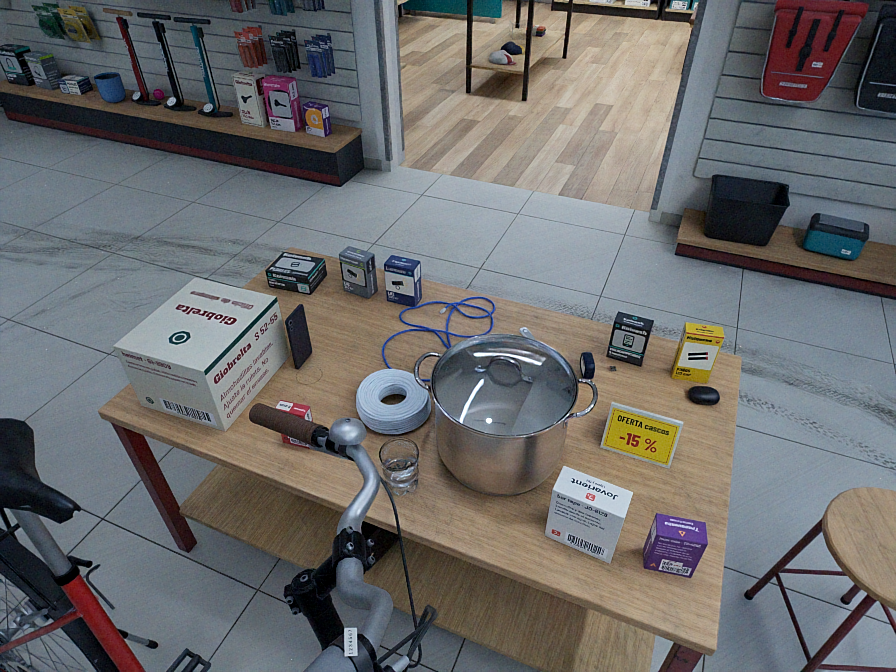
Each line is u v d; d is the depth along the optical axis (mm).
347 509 782
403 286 1707
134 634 1650
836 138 2752
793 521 1908
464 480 1231
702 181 3119
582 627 1480
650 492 1257
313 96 3717
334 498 1249
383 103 3574
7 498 908
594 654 1432
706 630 1041
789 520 1911
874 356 2496
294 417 924
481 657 1600
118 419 1421
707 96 2874
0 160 4008
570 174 3808
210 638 1641
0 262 3065
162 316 1408
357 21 3338
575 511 1091
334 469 1305
